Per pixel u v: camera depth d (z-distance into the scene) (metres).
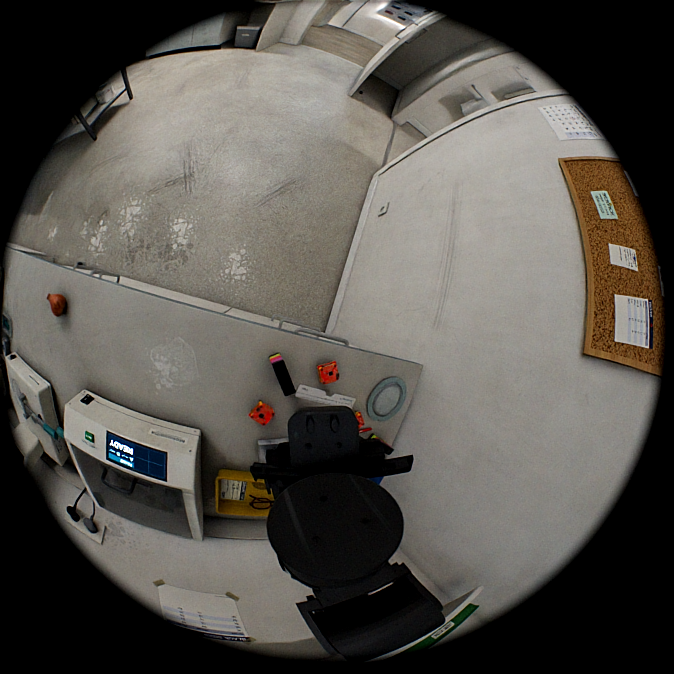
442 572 0.236
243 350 0.382
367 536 0.055
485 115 0.407
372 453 0.175
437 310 0.652
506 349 0.404
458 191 0.617
